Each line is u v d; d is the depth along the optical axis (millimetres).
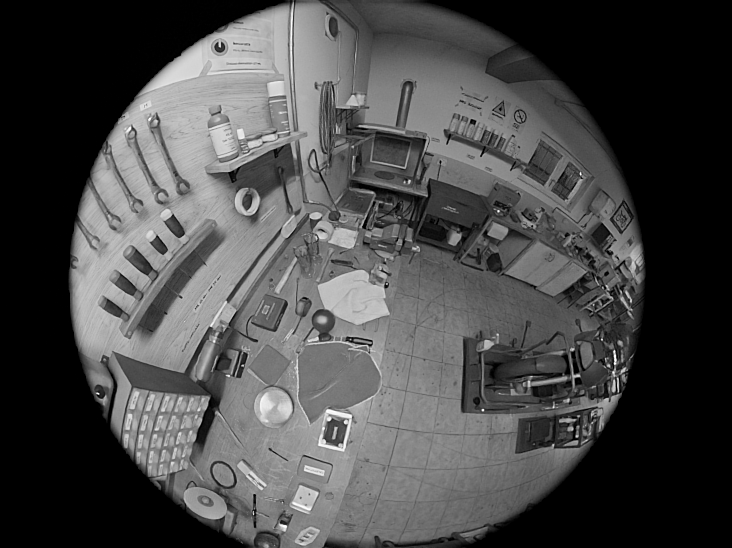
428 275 2064
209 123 230
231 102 285
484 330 1659
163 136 172
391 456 971
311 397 515
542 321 1747
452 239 2106
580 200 1127
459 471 839
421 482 818
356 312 742
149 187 200
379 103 1362
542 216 1637
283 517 226
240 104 316
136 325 207
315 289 801
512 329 1671
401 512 645
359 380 583
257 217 629
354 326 710
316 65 503
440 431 1081
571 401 865
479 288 2009
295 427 464
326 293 772
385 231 890
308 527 224
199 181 329
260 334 650
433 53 750
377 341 678
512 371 855
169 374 301
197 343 448
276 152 578
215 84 202
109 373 108
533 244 1560
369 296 768
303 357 615
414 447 1010
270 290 777
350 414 471
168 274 287
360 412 516
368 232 936
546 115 715
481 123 1093
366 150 1743
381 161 1795
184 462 208
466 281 2060
